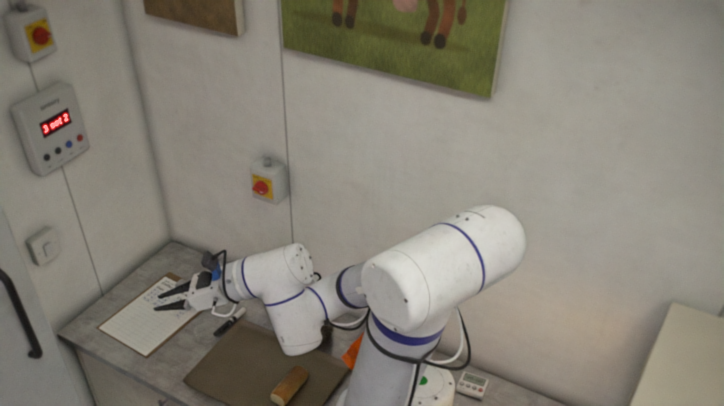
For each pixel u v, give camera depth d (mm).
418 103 1645
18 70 1788
